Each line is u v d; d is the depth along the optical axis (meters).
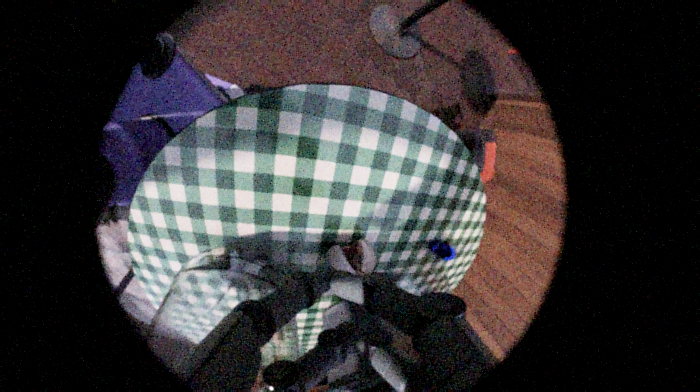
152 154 0.170
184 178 0.115
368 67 0.962
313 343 0.297
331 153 0.135
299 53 0.849
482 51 0.972
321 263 0.186
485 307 0.774
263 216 0.146
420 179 0.165
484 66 1.049
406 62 0.978
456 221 0.213
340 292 0.078
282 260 0.173
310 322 0.246
